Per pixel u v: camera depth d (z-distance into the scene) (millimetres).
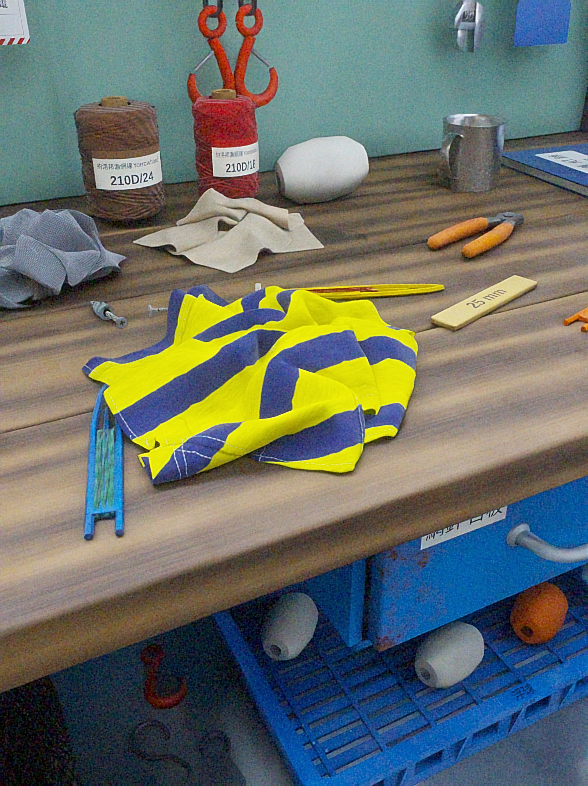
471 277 705
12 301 640
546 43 1083
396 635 558
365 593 565
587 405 507
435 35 1055
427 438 474
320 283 694
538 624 1074
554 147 1096
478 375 543
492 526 549
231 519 408
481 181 941
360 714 1019
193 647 1127
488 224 817
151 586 370
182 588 380
